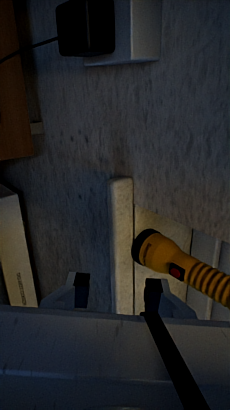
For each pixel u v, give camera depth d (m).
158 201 0.360
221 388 0.116
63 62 0.439
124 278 0.433
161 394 0.112
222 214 0.291
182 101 0.291
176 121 0.304
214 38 0.247
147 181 0.366
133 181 0.387
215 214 0.298
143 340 0.133
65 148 0.509
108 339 0.132
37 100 0.542
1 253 0.732
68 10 0.274
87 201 0.499
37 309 0.147
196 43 0.262
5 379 0.113
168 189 0.341
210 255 0.494
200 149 0.290
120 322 0.142
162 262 0.386
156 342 0.127
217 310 0.541
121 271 0.424
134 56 0.275
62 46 0.299
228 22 0.235
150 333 0.137
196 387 0.103
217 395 0.113
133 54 0.274
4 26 0.428
